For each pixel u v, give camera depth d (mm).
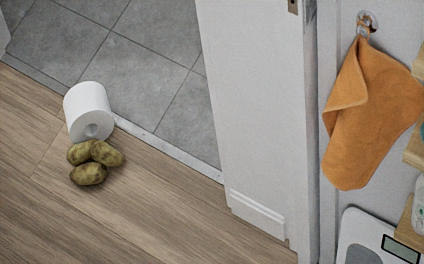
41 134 2369
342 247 1889
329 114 1603
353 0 1405
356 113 1504
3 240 2198
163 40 2502
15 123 2399
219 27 1678
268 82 1708
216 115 1911
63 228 2201
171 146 2301
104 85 2437
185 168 2262
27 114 2411
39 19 2601
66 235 2189
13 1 2655
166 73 2437
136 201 2223
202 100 2373
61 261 2150
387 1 1359
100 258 2144
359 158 1582
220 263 2104
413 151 1445
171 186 2237
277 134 1820
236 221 2162
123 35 2529
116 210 2215
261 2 1549
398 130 1559
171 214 2192
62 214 2224
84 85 2278
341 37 1486
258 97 1766
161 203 2213
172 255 2129
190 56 2460
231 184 2096
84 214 2218
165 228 2172
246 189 2069
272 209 2062
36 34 2569
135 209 2211
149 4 2583
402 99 1491
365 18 1404
